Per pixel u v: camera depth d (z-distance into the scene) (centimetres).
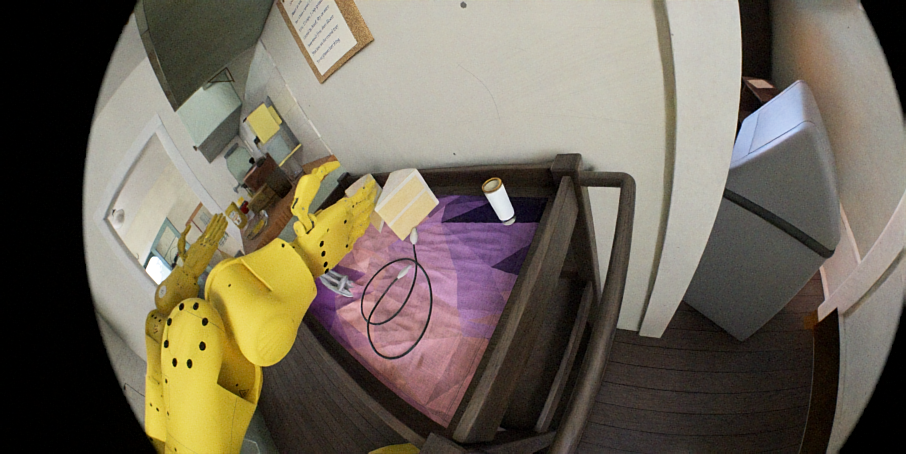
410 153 59.4
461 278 35.0
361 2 31.4
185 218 230.6
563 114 36.8
